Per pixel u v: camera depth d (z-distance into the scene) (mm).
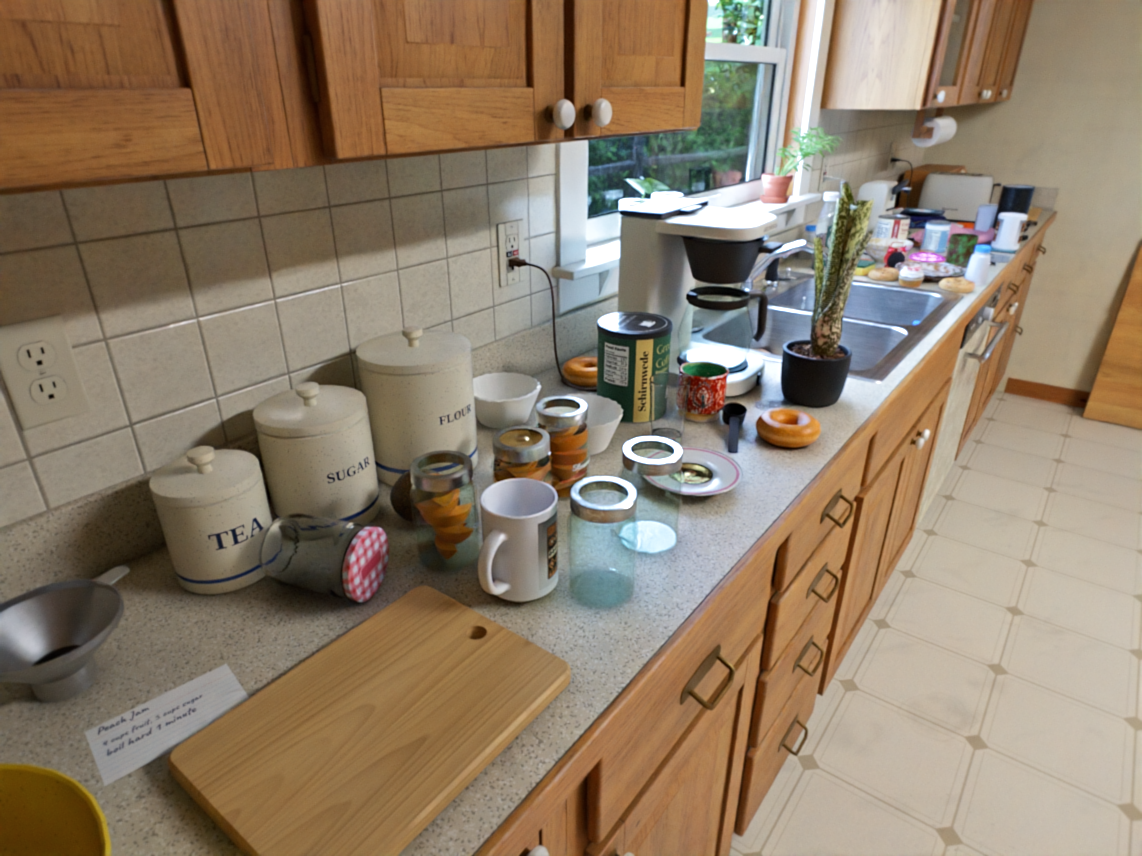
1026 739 1730
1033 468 2960
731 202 2138
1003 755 1689
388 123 646
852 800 1586
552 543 782
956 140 3451
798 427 1128
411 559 880
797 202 2229
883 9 2105
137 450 866
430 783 573
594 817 758
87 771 608
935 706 1825
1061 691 1867
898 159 3086
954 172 3066
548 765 609
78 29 449
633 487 775
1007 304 2791
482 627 742
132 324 824
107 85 474
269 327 963
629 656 725
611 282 1589
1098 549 2438
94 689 692
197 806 577
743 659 1058
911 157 3385
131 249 802
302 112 600
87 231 763
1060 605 2176
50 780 472
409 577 847
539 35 768
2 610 695
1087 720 1780
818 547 1279
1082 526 2566
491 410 1186
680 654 758
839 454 1122
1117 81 3025
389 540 918
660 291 1345
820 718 1794
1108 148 3118
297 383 1021
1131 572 2320
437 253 1167
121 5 463
